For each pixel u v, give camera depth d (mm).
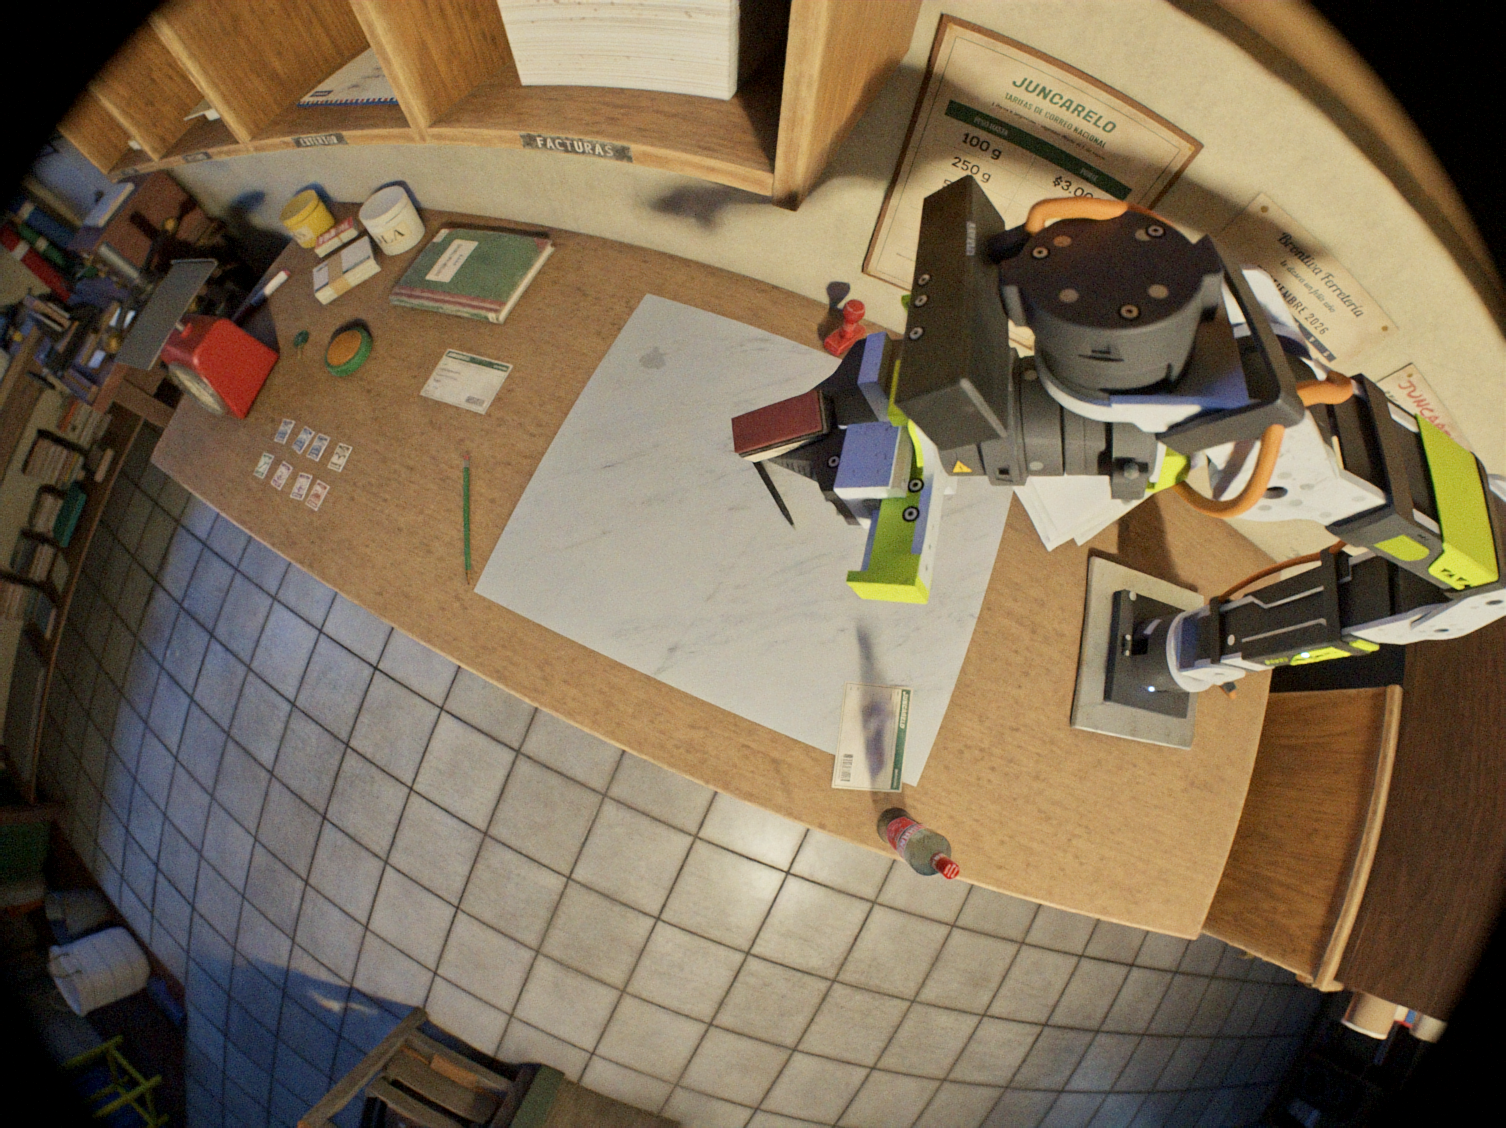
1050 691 536
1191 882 492
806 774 516
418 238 631
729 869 1337
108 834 1207
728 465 569
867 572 218
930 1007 1261
